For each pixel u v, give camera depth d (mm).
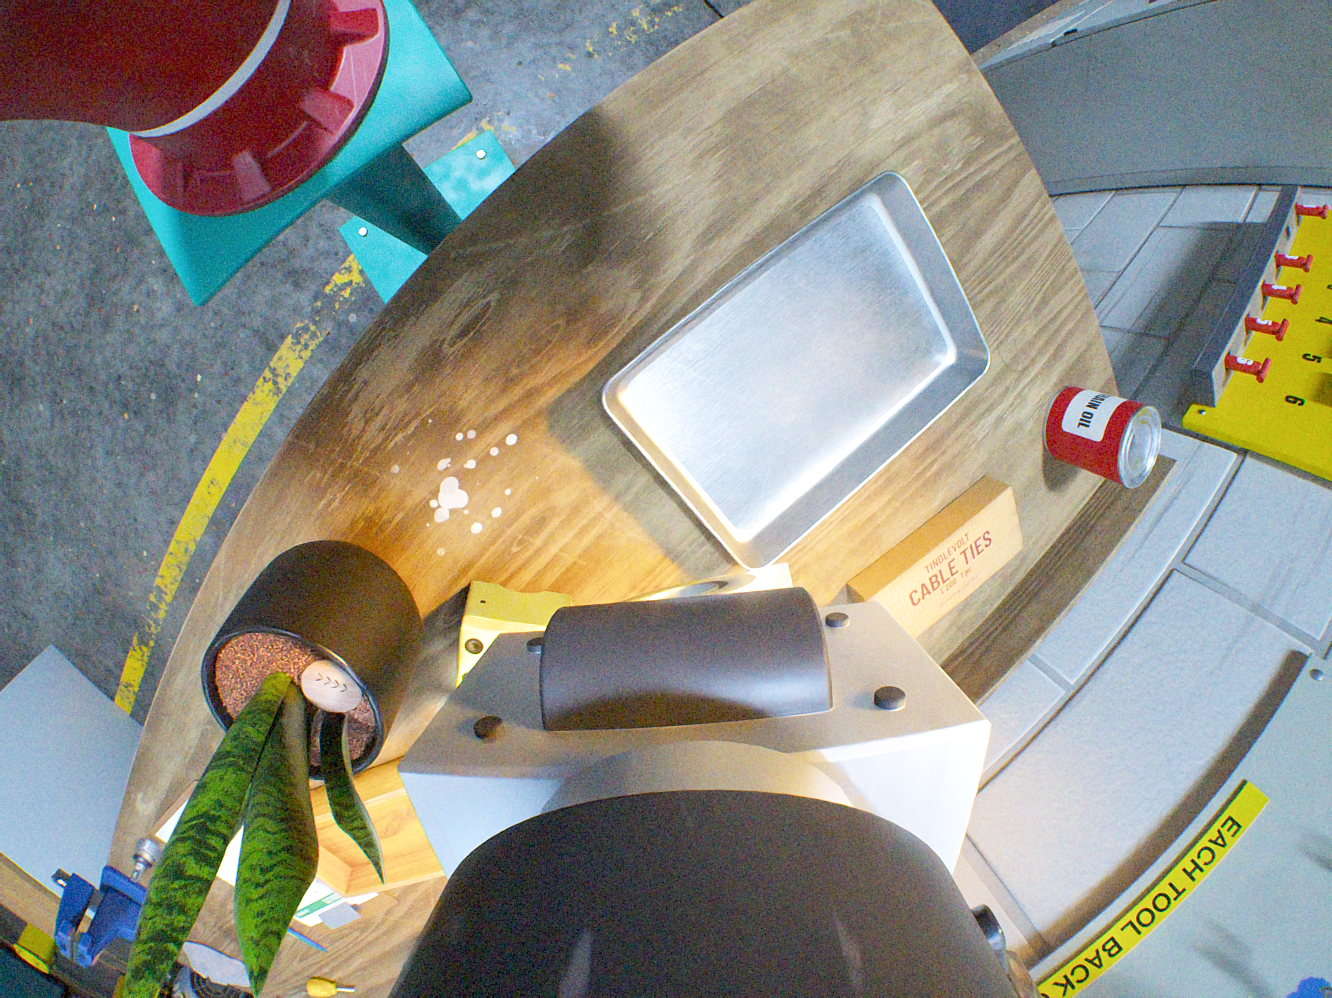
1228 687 314
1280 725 245
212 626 363
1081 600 506
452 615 416
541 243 323
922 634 559
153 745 387
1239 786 252
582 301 346
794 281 369
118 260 760
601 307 351
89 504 955
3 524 844
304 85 188
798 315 380
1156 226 712
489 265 321
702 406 393
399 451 355
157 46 86
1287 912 152
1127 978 226
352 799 231
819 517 417
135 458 968
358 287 1004
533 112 936
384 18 198
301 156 224
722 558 454
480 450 371
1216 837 243
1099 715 413
